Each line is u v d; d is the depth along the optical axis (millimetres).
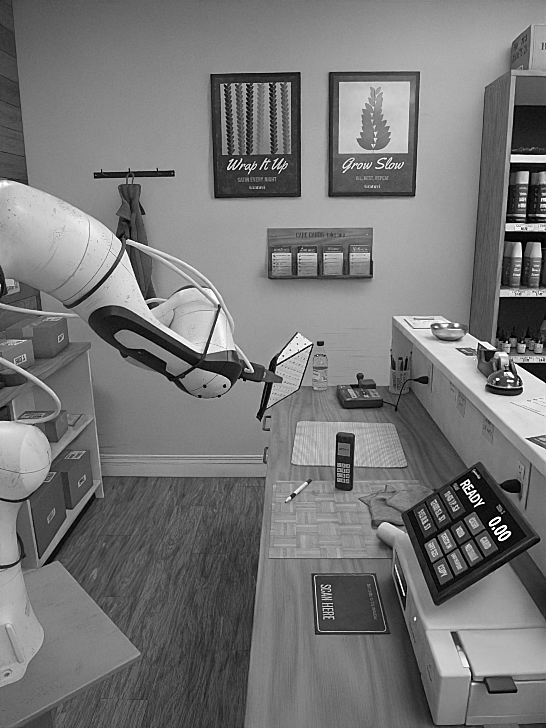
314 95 2636
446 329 1750
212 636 1929
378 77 2591
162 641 1905
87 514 2756
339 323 2923
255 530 2607
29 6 2553
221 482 3093
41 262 600
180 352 738
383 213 2773
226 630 1958
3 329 2530
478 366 1434
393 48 2572
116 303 665
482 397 1220
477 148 2681
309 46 2579
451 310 2892
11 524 792
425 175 2720
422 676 815
